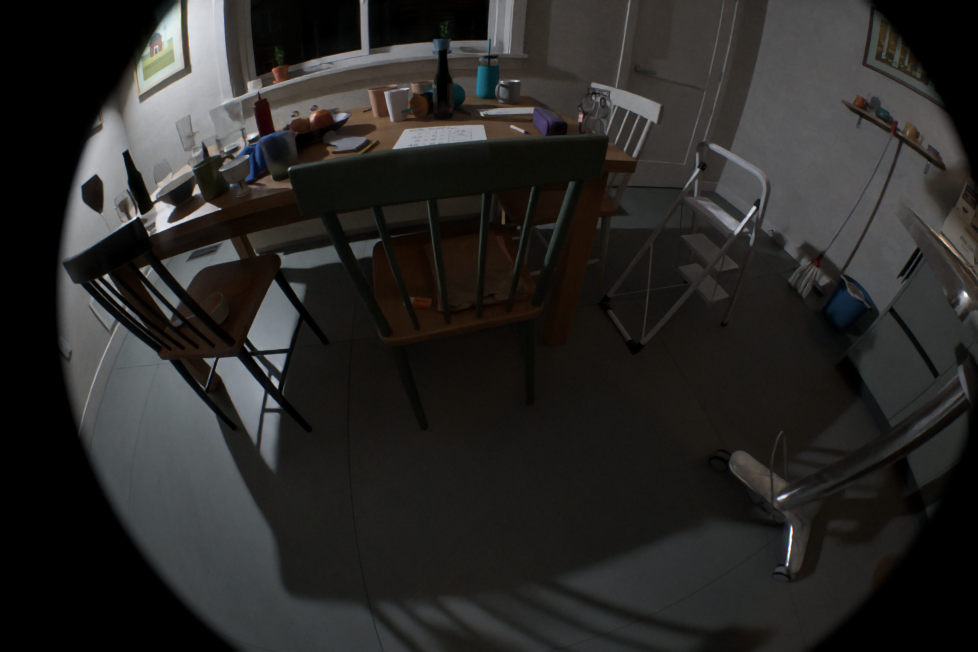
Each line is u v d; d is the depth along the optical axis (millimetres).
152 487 489
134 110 661
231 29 767
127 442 548
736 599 510
